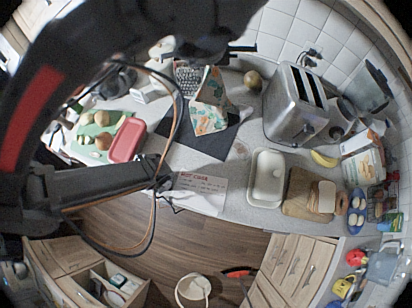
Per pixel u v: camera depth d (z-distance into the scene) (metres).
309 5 0.138
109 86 0.428
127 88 0.498
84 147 0.452
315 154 0.392
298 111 0.266
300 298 0.344
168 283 1.024
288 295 0.438
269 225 0.364
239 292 0.965
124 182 0.201
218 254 1.116
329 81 0.367
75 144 0.461
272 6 0.210
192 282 1.016
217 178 0.409
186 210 1.249
